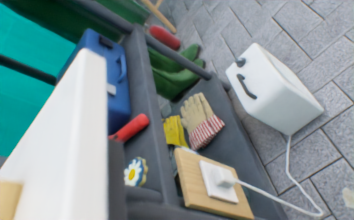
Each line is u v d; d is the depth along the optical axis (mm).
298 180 853
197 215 254
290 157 898
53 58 1444
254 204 794
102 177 150
